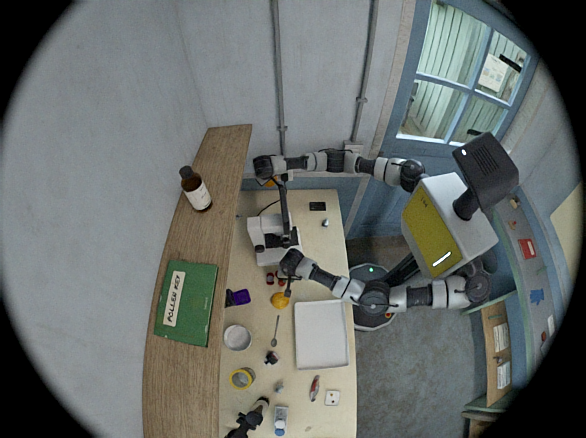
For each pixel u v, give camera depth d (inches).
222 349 29.59
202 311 17.02
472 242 17.61
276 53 23.72
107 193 13.18
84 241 10.56
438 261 21.48
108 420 6.79
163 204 21.91
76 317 8.47
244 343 29.38
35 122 5.59
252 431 21.15
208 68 25.69
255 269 37.84
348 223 60.23
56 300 7.14
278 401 24.52
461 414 33.05
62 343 6.47
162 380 13.41
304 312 33.04
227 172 27.63
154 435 9.56
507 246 38.64
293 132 35.85
